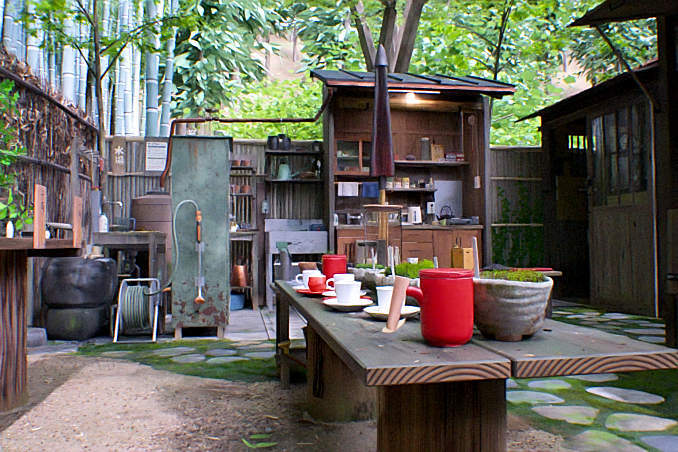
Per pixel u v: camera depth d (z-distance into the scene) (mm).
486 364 768
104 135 5304
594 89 5172
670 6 3053
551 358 784
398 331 1031
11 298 2201
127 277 5814
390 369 744
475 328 1051
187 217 3905
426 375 753
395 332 1020
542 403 2279
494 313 902
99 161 4850
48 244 2198
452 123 6434
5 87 2746
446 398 1010
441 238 5831
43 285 3843
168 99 7356
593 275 5586
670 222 3175
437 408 1010
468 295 874
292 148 6143
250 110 16925
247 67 23825
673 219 3138
